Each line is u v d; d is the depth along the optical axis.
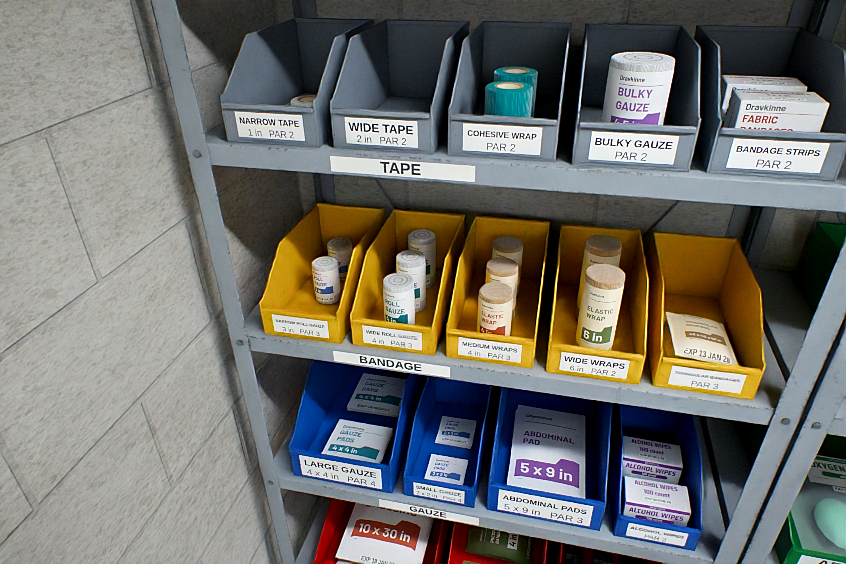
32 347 0.691
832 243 1.010
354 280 1.027
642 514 1.086
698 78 0.716
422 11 1.104
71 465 0.771
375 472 1.148
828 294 0.742
